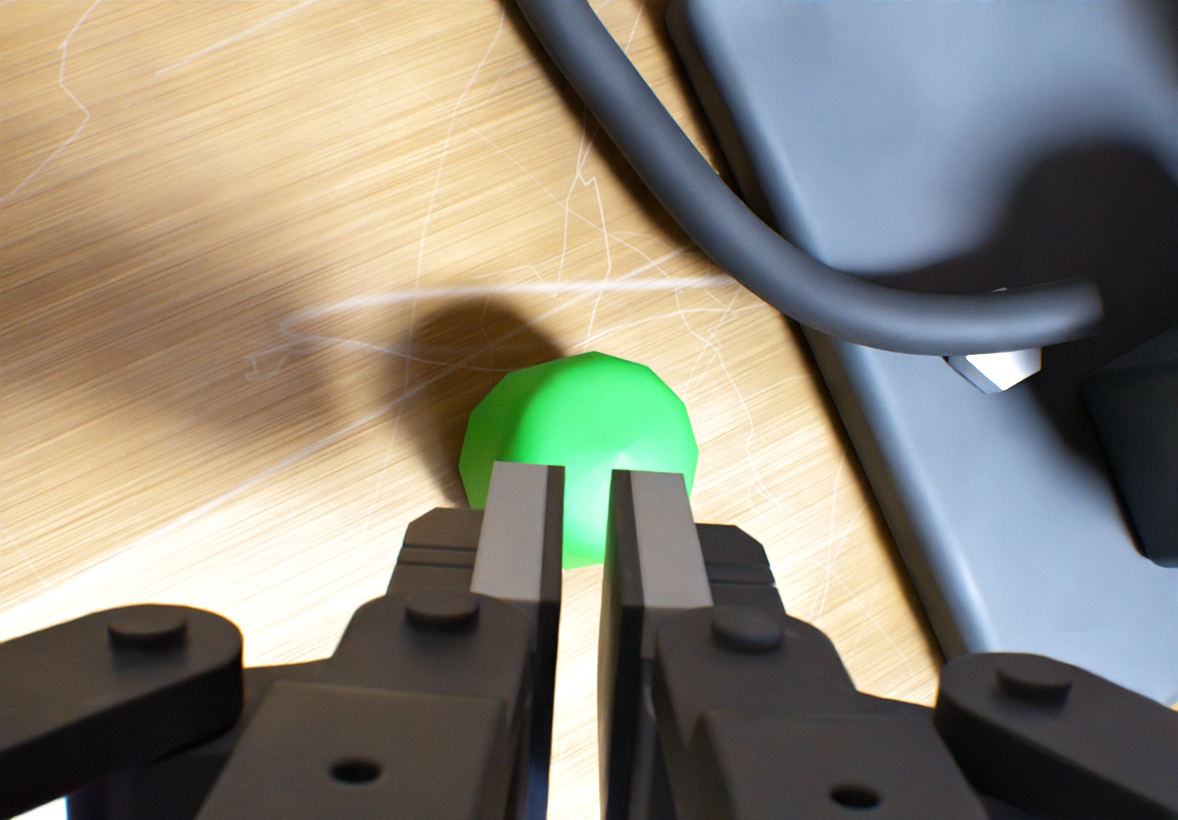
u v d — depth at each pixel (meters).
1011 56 0.208
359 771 0.071
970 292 0.202
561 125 0.197
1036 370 0.199
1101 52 0.214
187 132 0.180
